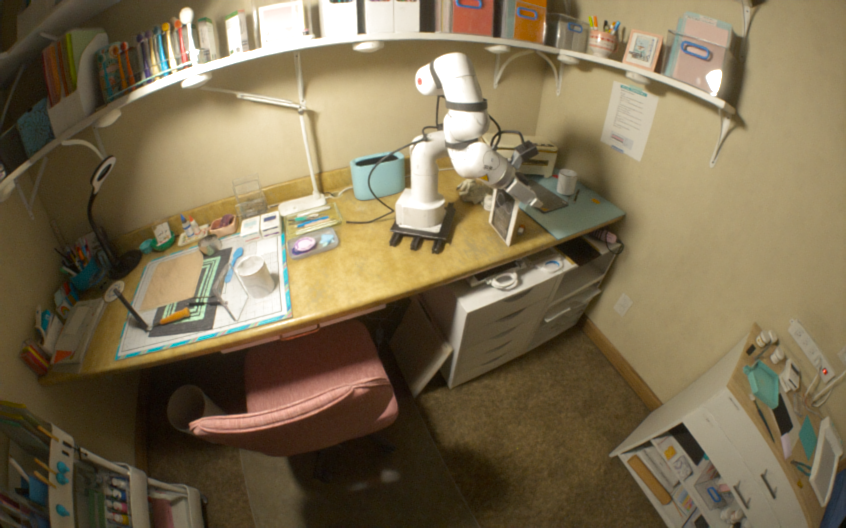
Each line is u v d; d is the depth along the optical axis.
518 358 1.332
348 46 0.840
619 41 0.771
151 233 0.868
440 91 0.632
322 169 1.097
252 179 0.990
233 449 0.914
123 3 0.348
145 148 0.703
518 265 0.959
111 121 0.443
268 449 0.463
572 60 0.857
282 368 0.856
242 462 0.877
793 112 0.271
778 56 0.238
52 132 0.321
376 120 1.064
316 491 0.836
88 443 0.433
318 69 0.852
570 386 1.188
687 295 0.821
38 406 0.259
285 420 0.387
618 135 0.964
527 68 1.152
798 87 0.217
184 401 0.894
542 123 1.347
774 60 0.259
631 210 1.015
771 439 0.235
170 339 0.568
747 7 0.244
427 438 1.043
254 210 1.045
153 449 0.790
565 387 1.187
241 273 0.682
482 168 0.594
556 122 1.258
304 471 0.897
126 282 0.716
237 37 0.581
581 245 1.064
